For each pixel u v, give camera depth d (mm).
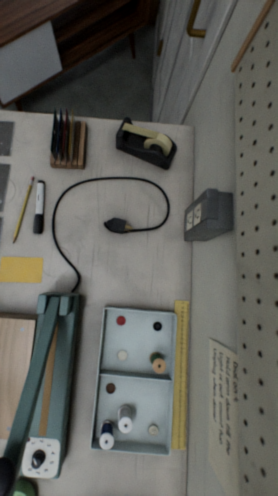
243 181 262
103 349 486
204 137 508
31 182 539
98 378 475
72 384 476
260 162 233
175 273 519
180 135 576
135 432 462
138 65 1656
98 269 516
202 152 514
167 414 467
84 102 1597
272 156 215
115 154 563
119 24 1450
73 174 552
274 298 198
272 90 222
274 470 183
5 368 421
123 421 425
